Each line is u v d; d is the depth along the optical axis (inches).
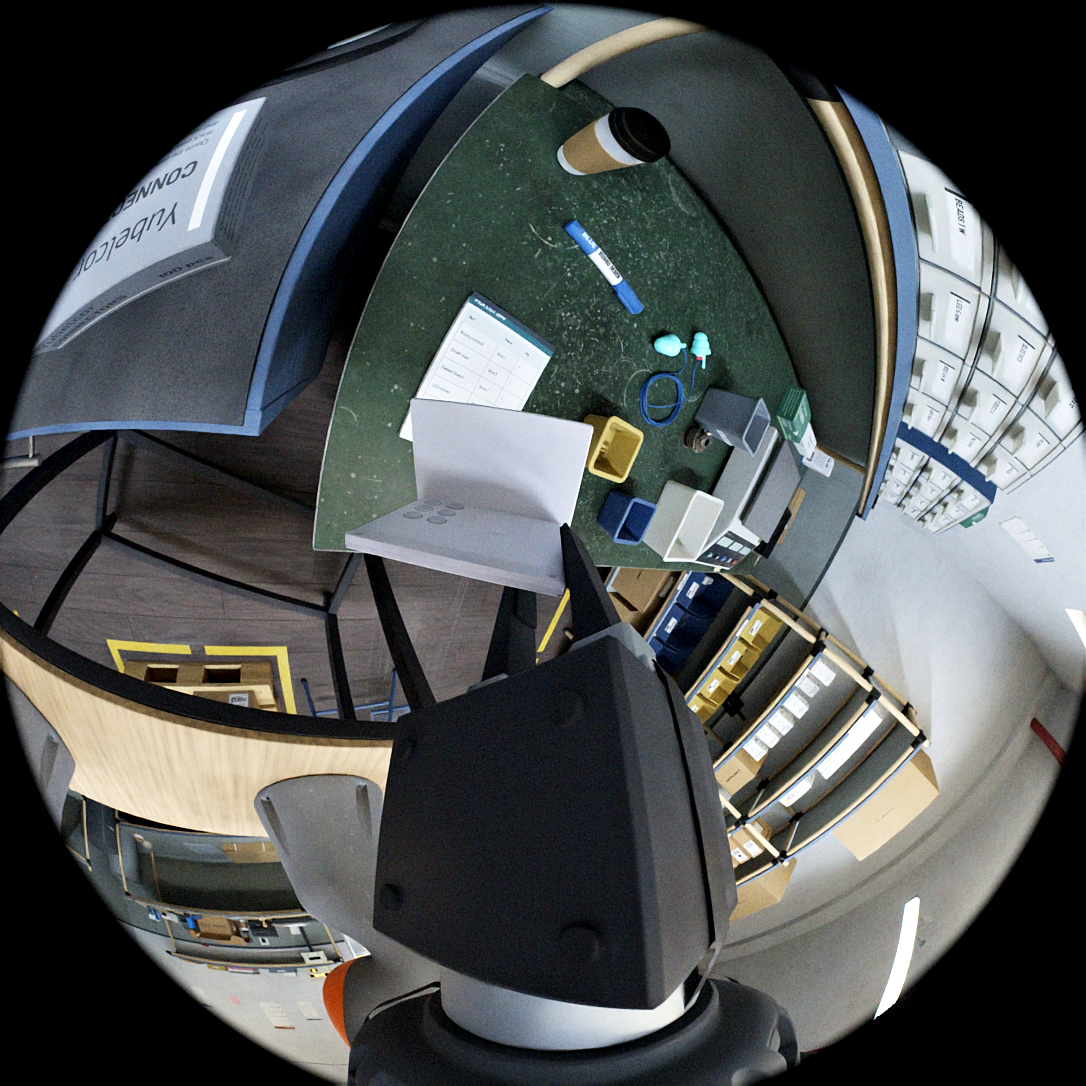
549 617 81.40
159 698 7.43
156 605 26.68
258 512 33.48
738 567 41.01
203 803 9.52
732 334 17.09
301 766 13.06
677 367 16.26
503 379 11.55
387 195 12.21
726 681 62.14
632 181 8.31
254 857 50.51
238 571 34.79
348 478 10.57
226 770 10.02
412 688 22.48
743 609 67.83
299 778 13.15
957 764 21.38
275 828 11.05
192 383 3.80
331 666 35.41
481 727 2.32
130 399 2.67
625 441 15.73
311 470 35.65
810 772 38.50
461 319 9.40
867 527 46.46
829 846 39.94
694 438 18.91
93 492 13.67
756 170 6.10
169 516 24.63
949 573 31.39
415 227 6.74
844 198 4.19
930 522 15.48
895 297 4.18
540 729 2.00
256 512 33.29
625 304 12.02
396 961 7.26
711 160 6.94
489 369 11.03
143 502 20.94
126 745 5.28
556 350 12.25
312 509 33.74
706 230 11.43
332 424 9.25
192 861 36.16
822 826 35.37
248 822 12.44
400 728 2.95
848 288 10.23
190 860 35.79
